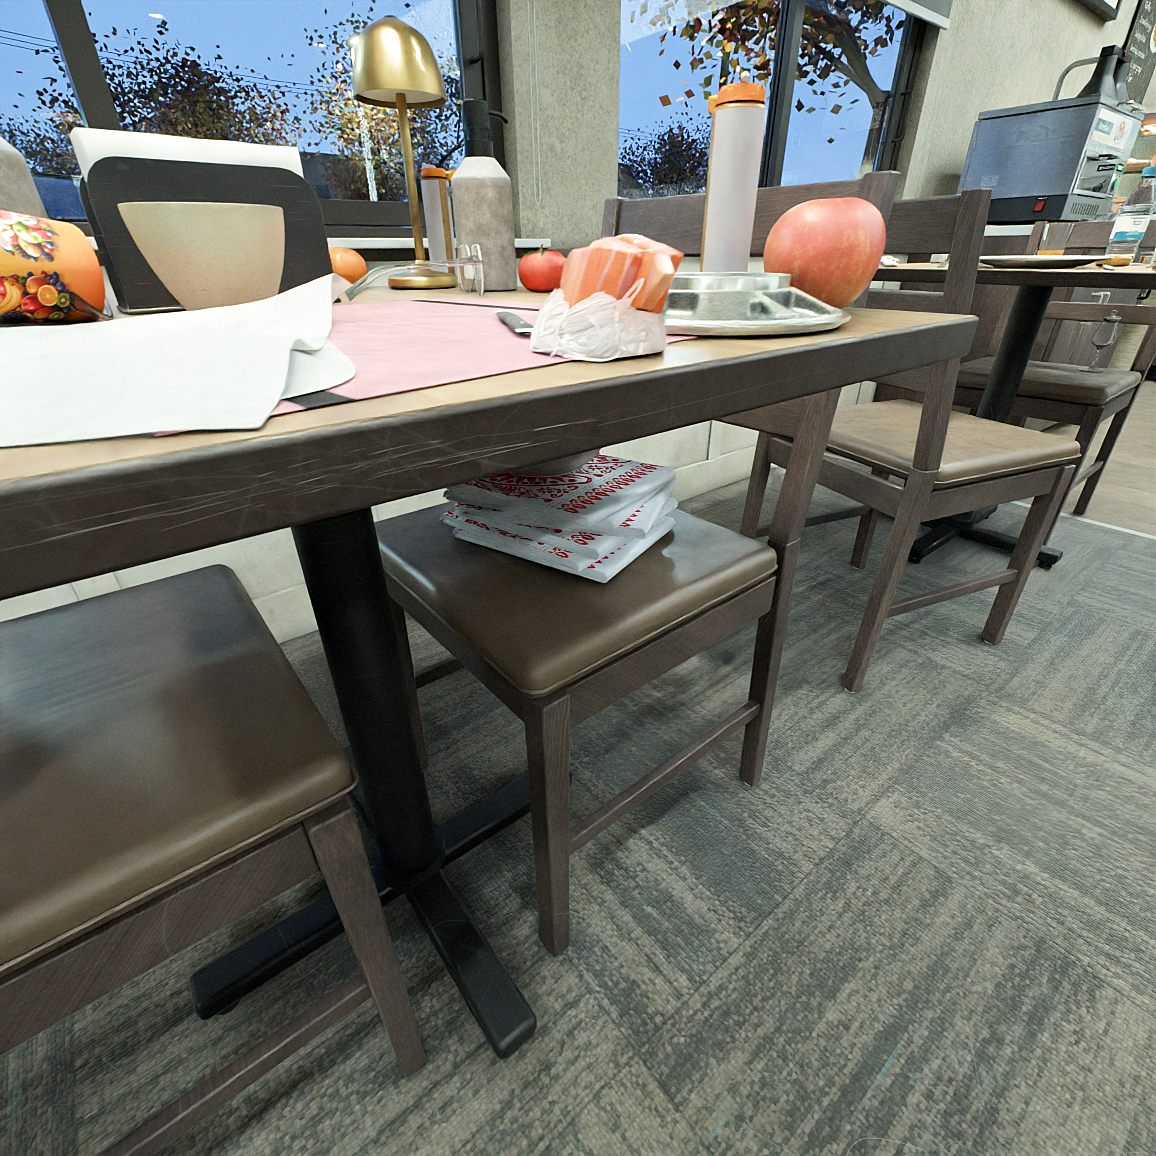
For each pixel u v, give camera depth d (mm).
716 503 2080
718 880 838
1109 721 1112
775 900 812
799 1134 597
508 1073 644
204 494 155
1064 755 1038
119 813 387
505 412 203
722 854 874
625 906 806
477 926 736
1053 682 1212
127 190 457
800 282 419
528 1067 648
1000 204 2207
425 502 1466
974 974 727
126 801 395
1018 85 2496
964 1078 637
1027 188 2134
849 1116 610
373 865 809
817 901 810
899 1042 666
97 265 413
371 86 660
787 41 1723
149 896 370
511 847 888
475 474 205
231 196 499
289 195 525
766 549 721
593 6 1269
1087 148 2006
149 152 463
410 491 192
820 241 402
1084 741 1067
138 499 146
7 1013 346
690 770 1016
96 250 923
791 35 1710
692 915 795
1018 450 1058
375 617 595
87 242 410
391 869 777
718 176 432
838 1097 623
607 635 570
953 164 2411
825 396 658
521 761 1037
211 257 385
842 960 743
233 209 377
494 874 849
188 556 1177
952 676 1232
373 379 224
